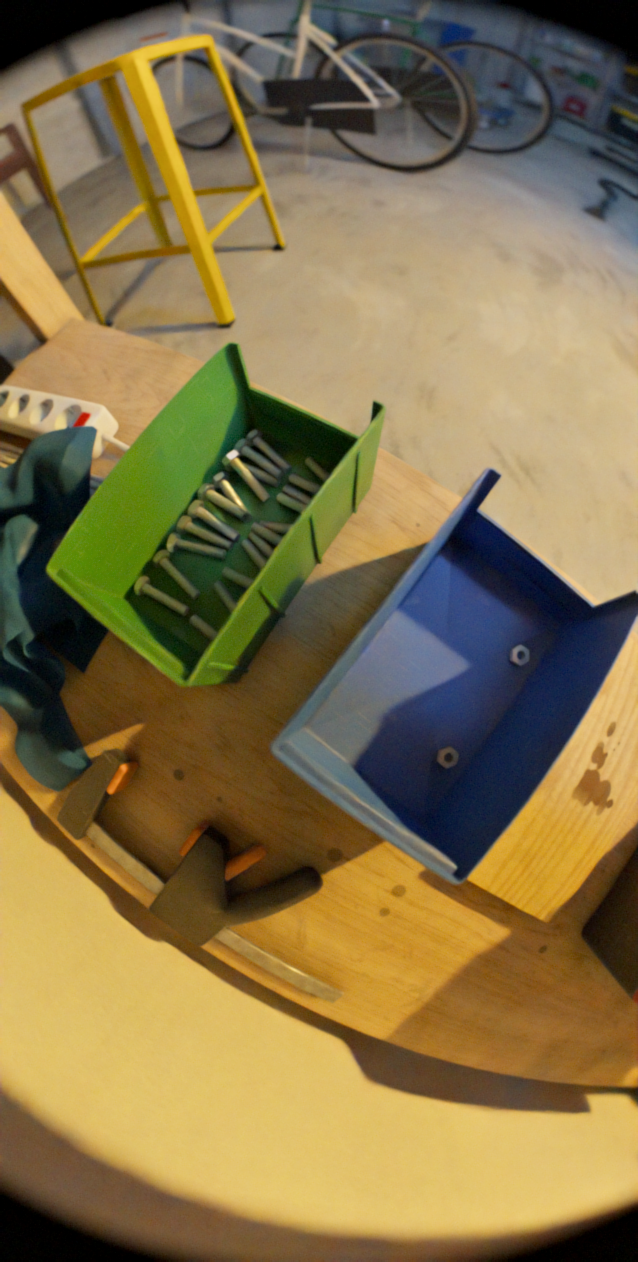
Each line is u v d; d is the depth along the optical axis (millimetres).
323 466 383
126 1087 149
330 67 403
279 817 344
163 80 644
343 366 681
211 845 317
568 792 320
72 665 368
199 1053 226
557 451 646
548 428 653
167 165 319
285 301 715
